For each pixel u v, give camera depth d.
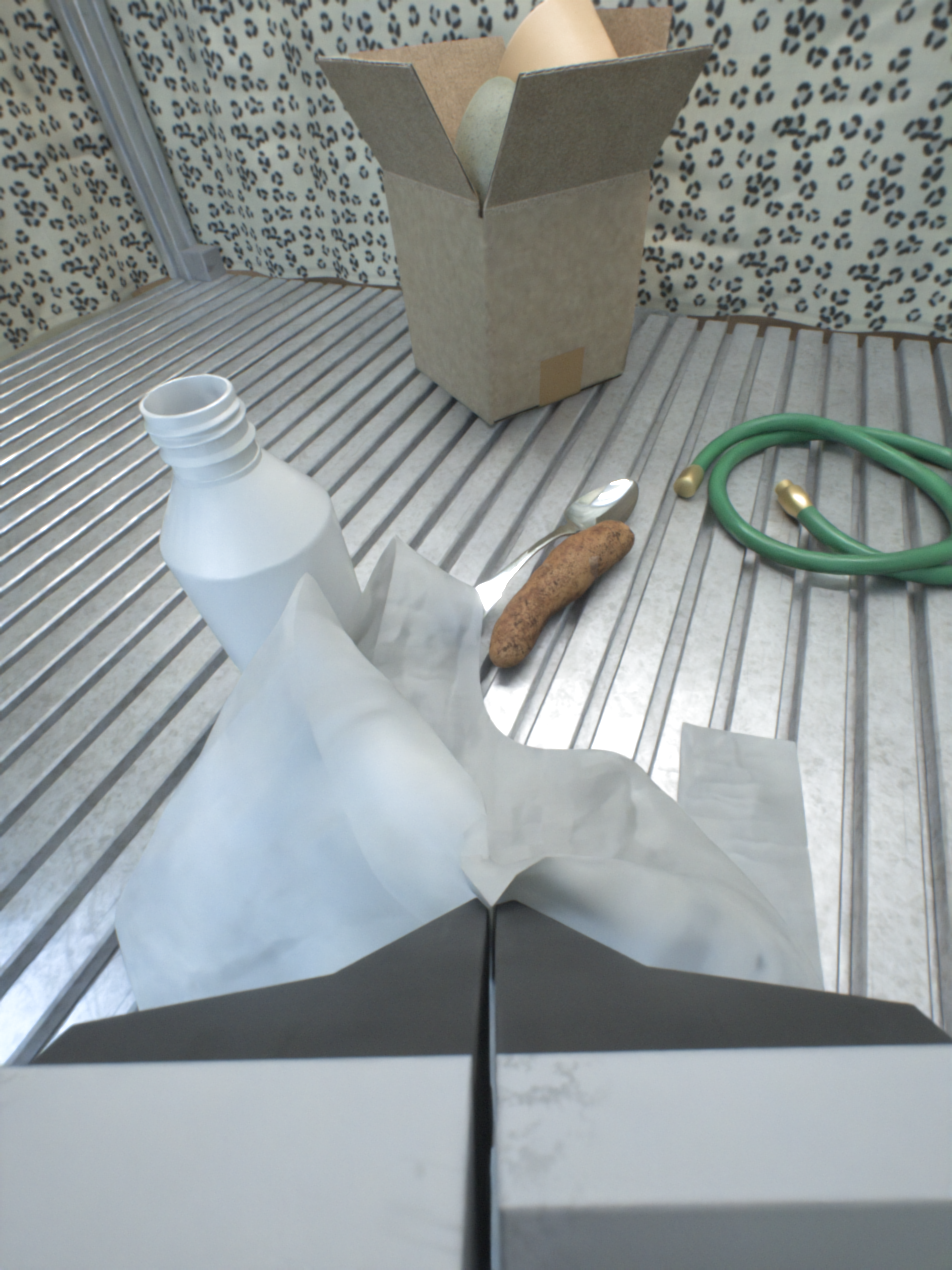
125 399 0.574
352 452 0.481
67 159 0.682
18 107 0.618
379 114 0.378
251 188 0.718
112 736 0.307
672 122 0.381
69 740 0.307
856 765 0.279
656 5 0.475
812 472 0.442
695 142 0.522
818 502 0.400
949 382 0.495
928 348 0.538
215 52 0.623
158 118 0.706
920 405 0.474
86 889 0.263
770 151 0.509
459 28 0.527
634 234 0.441
